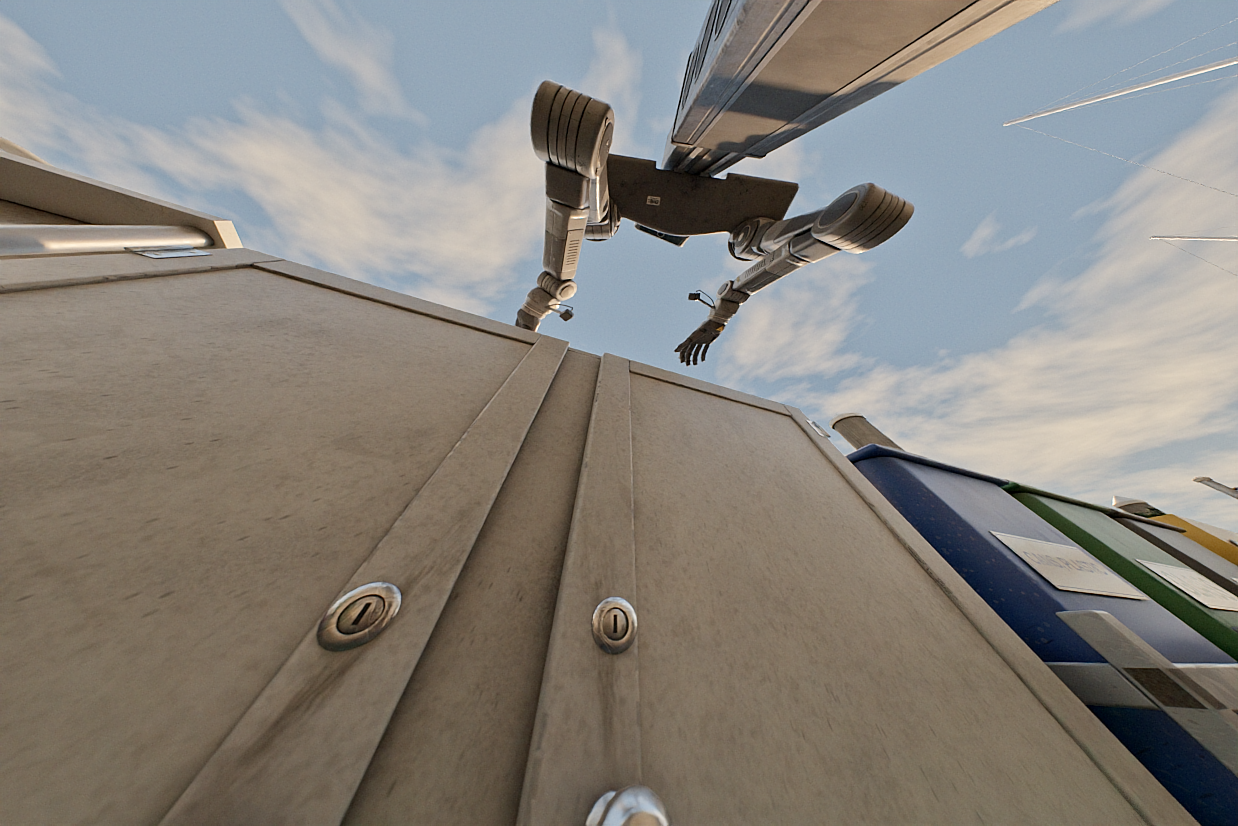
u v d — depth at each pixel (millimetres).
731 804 123
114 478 142
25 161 354
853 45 192
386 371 271
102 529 127
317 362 251
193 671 105
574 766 114
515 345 403
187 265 293
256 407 198
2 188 368
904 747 162
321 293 344
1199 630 414
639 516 232
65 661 99
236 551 135
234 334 245
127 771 87
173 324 232
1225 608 457
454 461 210
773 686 165
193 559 129
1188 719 209
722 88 269
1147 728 242
